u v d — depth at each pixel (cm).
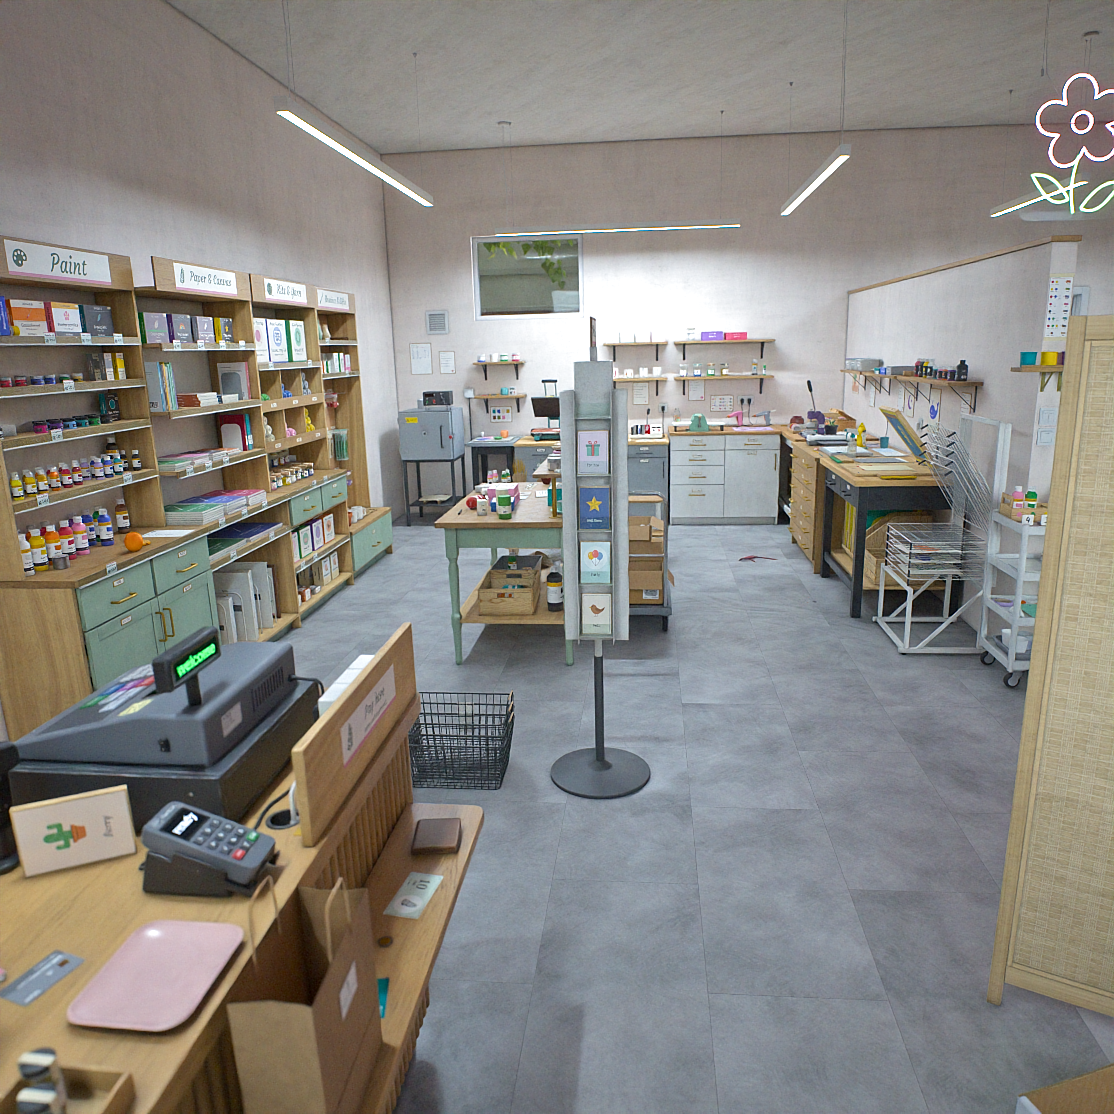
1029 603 418.9
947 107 682.7
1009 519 396.4
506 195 797.5
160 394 394.4
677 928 242.7
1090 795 188.1
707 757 343.9
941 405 539.6
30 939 108.0
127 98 407.3
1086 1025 202.2
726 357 813.5
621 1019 209.8
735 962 228.4
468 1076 194.1
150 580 360.0
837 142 757.1
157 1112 84.0
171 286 393.7
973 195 756.1
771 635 485.7
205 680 144.1
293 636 506.2
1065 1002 209.7
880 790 314.3
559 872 270.6
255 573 484.8
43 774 131.4
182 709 132.3
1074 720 186.7
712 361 815.8
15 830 119.1
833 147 758.5
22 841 119.8
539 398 791.4
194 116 469.0
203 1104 99.8
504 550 710.0
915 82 614.9
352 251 725.5
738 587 583.5
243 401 468.2
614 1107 184.9
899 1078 189.7
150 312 427.7
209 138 485.7
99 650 325.2
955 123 734.0
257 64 541.3
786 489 838.7
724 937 238.3
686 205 783.5
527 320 824.1
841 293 788.5
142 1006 95.6
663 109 675.4
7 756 122.9
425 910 149.4
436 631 508.7
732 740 358.1
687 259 795.2
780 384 814.5
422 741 343.5
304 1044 94.9
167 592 372.3
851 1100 184.6
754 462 767.2
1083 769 187.8
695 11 476.0
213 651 137.5
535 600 463.2
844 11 442.9
